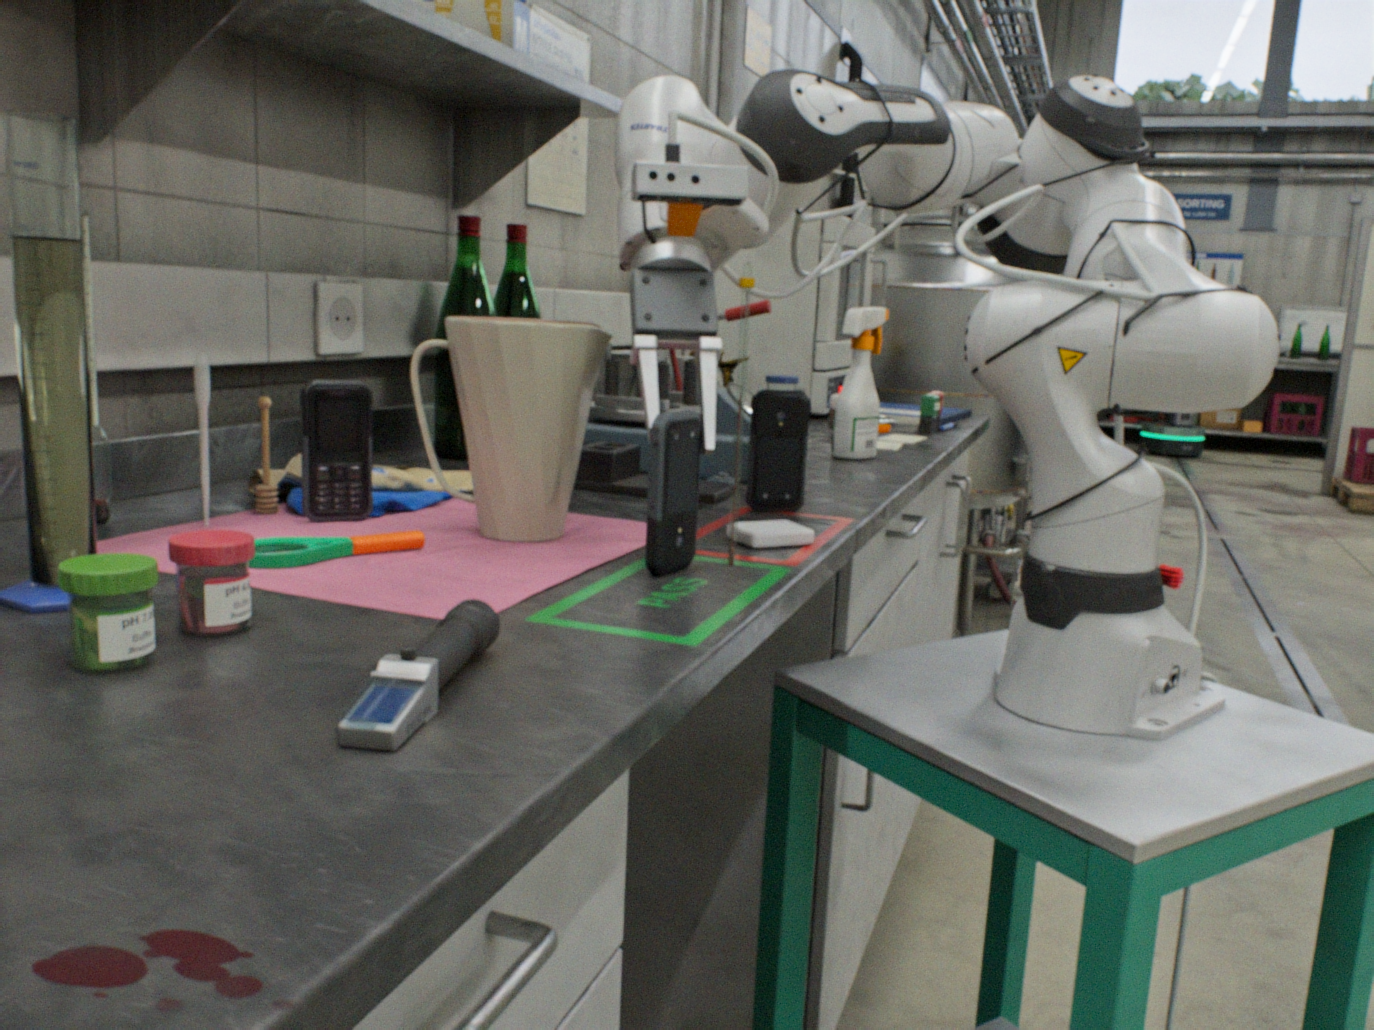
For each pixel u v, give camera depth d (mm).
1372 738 1012
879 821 1837
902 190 1154
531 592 841
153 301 1094
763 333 2263
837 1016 1637
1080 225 1141
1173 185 10836
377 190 1492
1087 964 827
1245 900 2267
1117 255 1049
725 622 796
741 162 998
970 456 3234
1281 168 10516
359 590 830
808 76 977
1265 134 10501
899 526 1705
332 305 1334
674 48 2410
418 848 453
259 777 511
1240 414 10953
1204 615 4494
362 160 1456
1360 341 7781
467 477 1272
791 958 1158
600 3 2055
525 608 806
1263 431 10496
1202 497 7605
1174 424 9820
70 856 434
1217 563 5498
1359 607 4749
